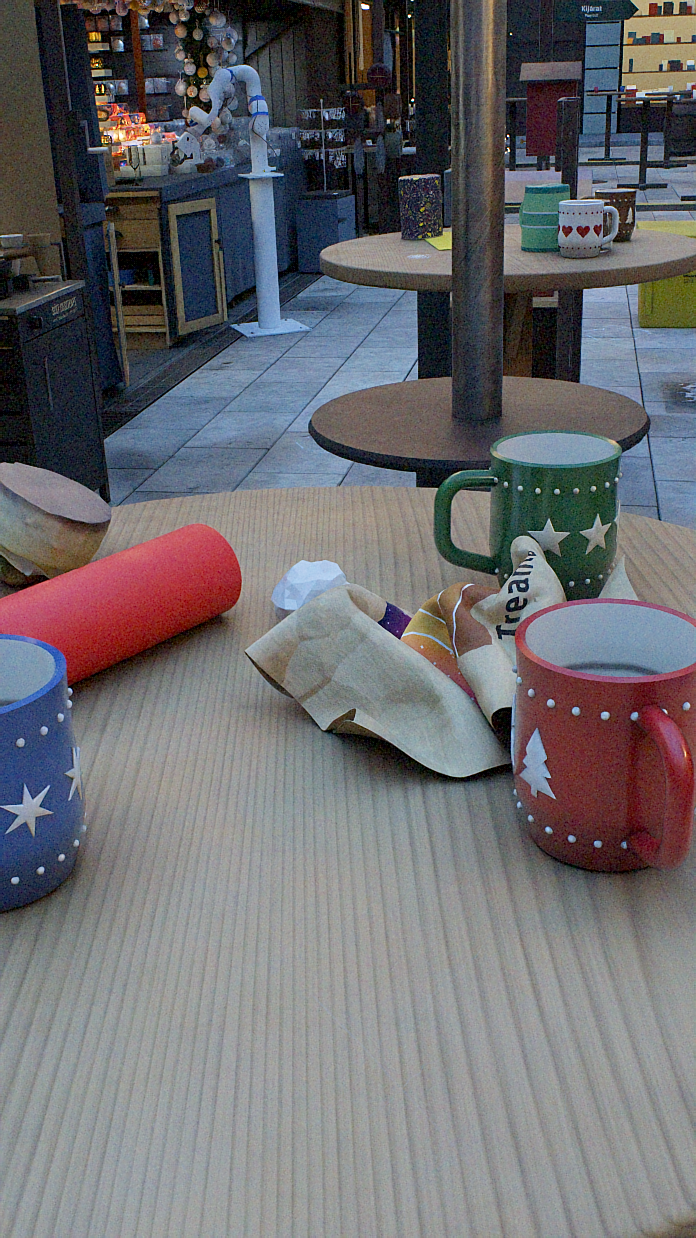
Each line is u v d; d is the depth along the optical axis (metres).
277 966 0.435
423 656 0.577
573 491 0.678
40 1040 0.405
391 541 0.830
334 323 7.659
